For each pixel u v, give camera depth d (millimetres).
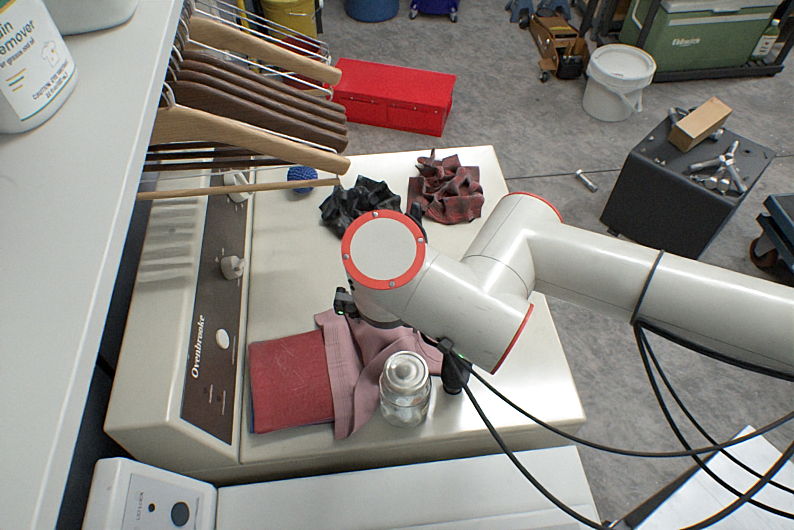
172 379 735
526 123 2787
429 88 2655
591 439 1783
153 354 757
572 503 798
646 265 499
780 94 2942
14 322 305
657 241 2206
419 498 802
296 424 845
